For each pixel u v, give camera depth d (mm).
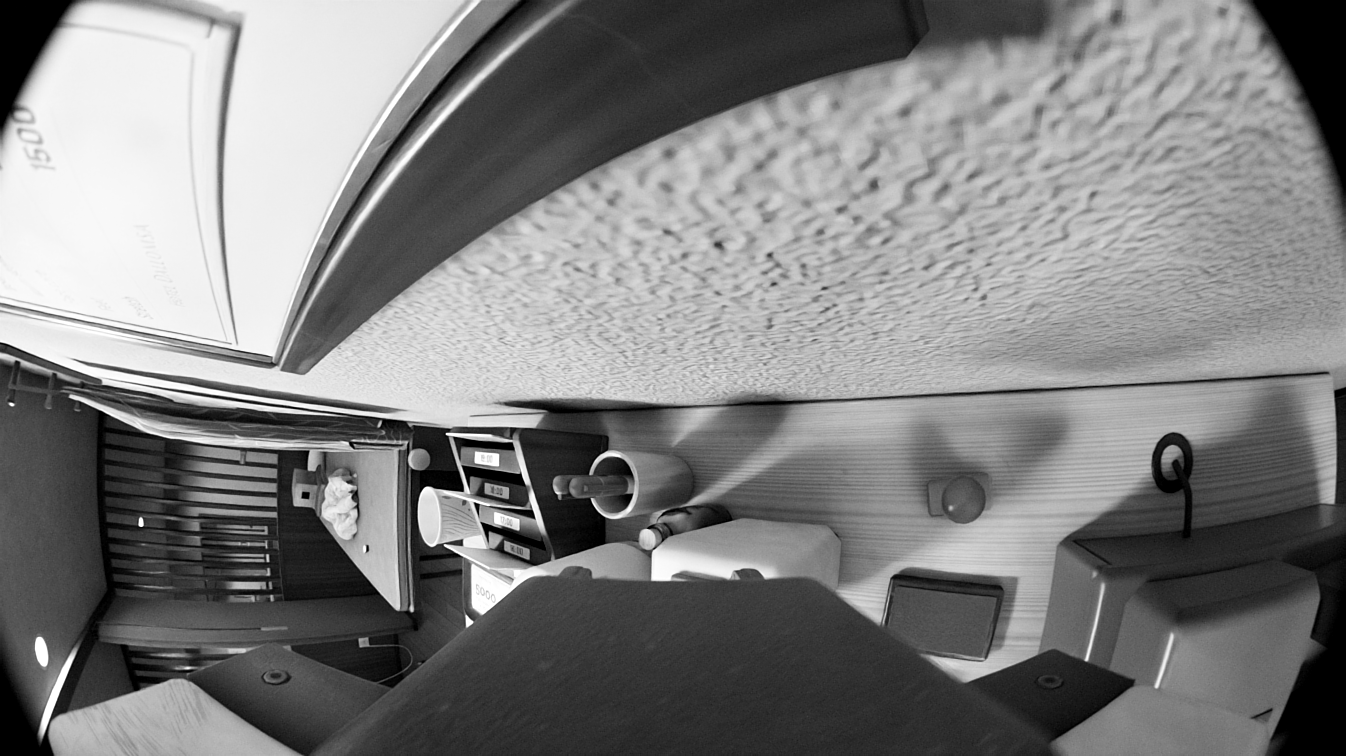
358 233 54
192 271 59
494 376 281
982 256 80
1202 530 113
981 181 55
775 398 337
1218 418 118
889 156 55
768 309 134
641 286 120
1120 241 54
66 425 573
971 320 122
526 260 103
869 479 296
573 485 288
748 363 215
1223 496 107
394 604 1173
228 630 1336
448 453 1347
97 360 191
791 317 140
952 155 51
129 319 78
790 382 263
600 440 446
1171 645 59
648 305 136
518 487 396
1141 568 109
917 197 64
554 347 196
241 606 1657
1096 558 142
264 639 1467
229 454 3316
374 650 2514
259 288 79
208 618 1326
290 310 90
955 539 249
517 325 161
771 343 175
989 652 214
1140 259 56
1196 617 54
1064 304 94
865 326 143
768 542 237
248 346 141
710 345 183
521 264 105
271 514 3711
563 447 404
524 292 125
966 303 109
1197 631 50
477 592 584
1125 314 87
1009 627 209
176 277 60
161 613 1061
